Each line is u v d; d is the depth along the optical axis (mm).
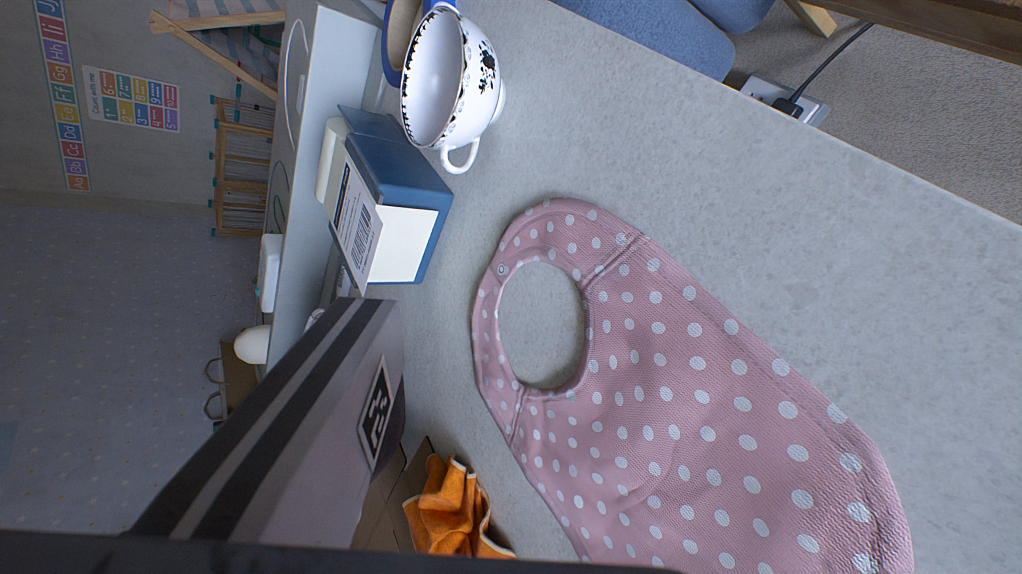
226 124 3587
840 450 162
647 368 226
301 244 659
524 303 311
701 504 206
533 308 303
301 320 762
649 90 226
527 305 308
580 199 262
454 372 392
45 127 3489
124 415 2656
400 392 443
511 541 331
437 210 382
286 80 922
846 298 162
